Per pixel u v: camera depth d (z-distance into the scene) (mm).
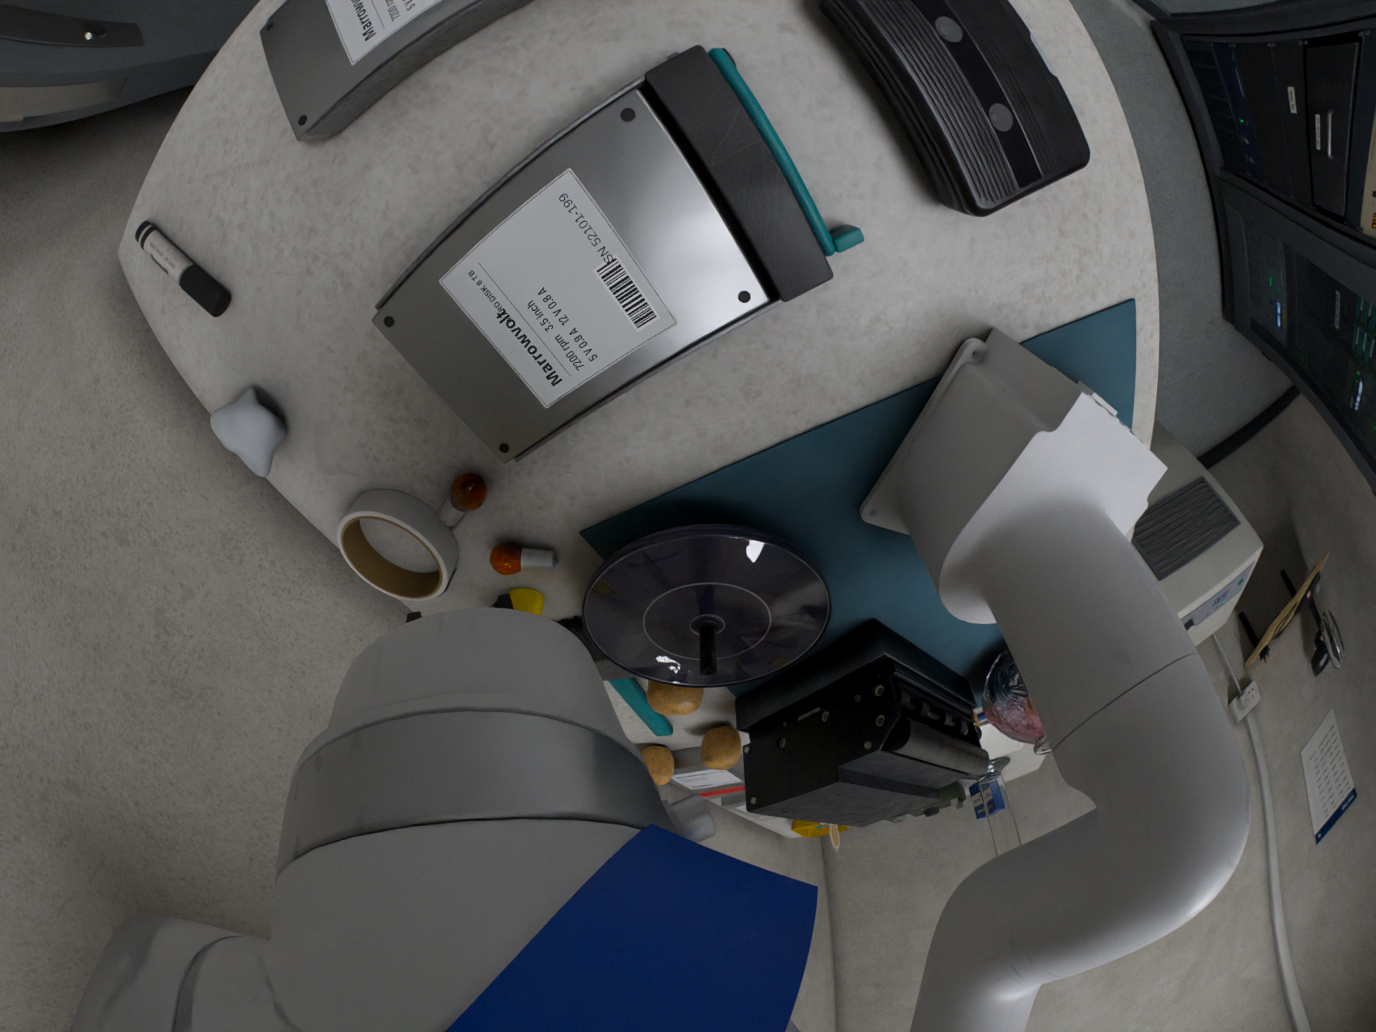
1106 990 349
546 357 195
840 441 249
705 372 228
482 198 148
